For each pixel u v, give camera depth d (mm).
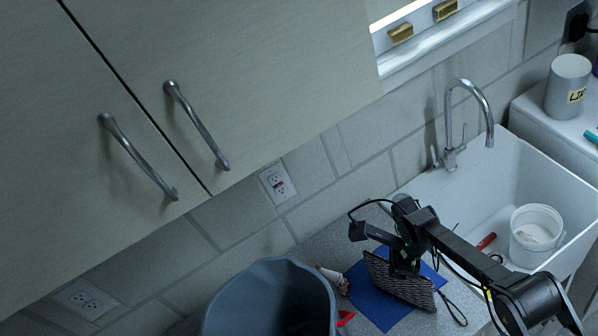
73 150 536
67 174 549
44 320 962
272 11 579
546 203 1621
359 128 1185
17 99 471
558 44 1522
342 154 1206
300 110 705
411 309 1184
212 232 1095
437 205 1471
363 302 1203
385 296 1209
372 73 748
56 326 990
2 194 518
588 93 1492
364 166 1295
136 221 649
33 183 532
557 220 1534
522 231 1492
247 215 1132
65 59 474
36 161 519
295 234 1295
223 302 951
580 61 1363
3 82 454
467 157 1496
